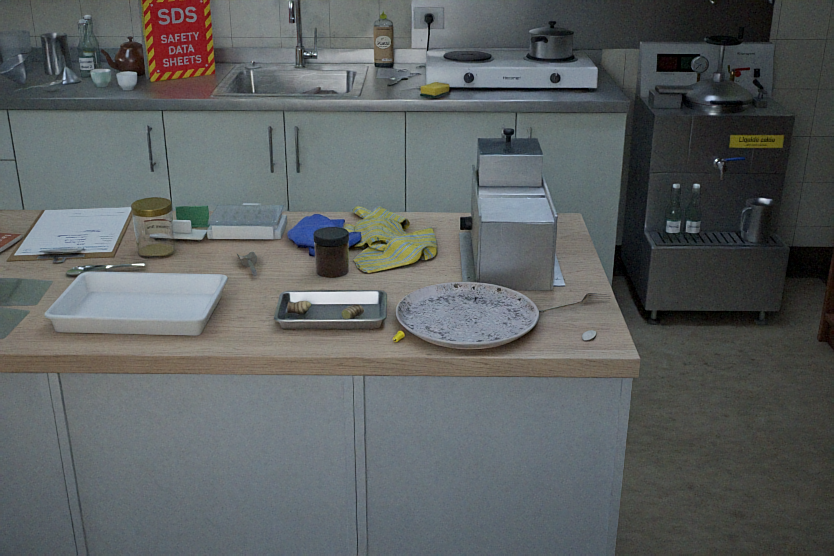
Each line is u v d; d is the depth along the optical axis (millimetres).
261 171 3582
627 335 1832
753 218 3708
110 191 3621
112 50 4026
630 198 4103
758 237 3726
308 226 2271
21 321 1881
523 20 3970
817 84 4060
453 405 1806
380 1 3953
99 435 1842
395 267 2126
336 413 1816
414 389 1794
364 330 1849
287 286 2033
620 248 4359
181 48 3723
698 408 3289
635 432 3153
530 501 1887
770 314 3953
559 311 1926
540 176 2144
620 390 1786
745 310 3811
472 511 1899
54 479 1883
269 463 1862
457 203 3620
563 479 1866
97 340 1809
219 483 1881
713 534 2685
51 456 1851
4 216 2415
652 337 3765
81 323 1823
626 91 4082
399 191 3605
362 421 1810
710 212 3823
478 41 4006
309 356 1757
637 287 3958
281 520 1913
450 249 2222
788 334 3790
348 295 1949
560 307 1923
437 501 1891
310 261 2156
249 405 1812
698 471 2956
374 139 3529
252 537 1931
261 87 3929
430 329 1829
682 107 3774
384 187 3600
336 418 1820
